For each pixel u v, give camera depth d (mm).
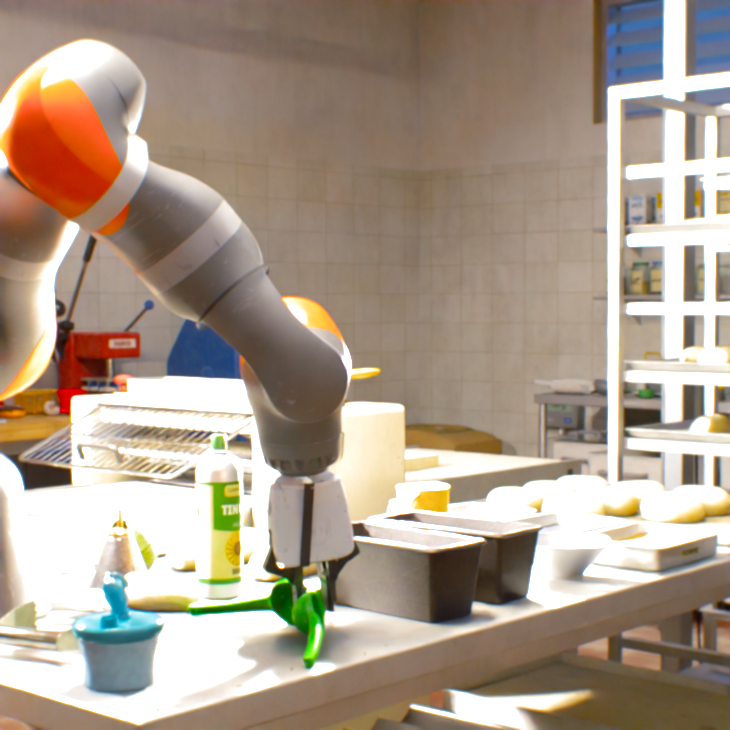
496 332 7308
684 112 3400
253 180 6721
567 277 7005
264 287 1656
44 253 1723
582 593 2035
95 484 3158
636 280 6523
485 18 7281
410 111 7542
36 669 1622
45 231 1706
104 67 1610
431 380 7607
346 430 2763
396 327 7507
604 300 6868
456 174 7443
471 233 7392
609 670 2983
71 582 2135
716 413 3527
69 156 1551
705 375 3071
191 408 2957
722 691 2805
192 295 1651
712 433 3149
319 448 1726
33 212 1693
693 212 3602
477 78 7329
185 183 1642
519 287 7201
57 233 1720
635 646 3213
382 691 1759
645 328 6723
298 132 6932
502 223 7257
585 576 2163
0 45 5686
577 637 2074
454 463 3542
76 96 1564
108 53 1636
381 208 7394
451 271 7489
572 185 6966
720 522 2670
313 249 7031
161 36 6289
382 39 7363
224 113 6575
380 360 7421
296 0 6897
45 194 1586
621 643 3232
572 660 3046
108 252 6108
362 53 7254
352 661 1652
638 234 3192
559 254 7032
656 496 2674
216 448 2009
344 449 2760
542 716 2619
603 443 6621
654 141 6654
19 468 5806
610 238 3188
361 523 2051
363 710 1734
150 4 6239
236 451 2965
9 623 1730
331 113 7099
